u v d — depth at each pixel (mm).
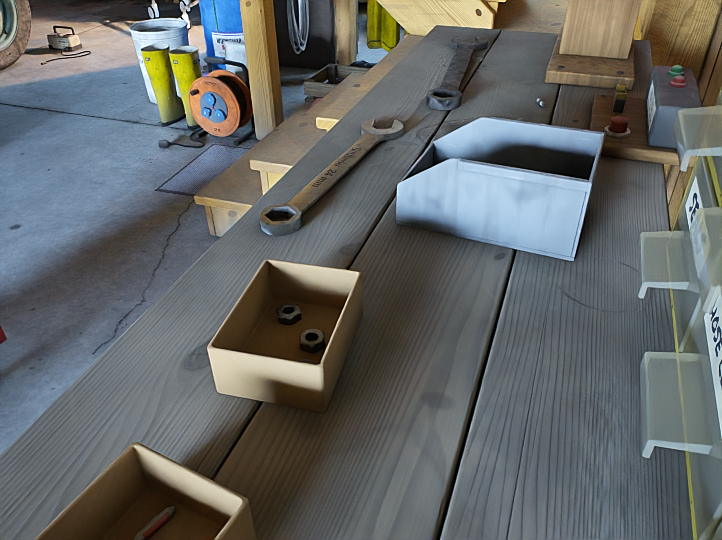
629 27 867
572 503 318
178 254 2132
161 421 369
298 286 446
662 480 328
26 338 1780
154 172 2674
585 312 446
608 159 656
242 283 483
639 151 645
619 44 883
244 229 551
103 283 1998
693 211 368
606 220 552
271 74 2730
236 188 2161
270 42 2666
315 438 356
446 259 505
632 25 864
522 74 899
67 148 2907
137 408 378
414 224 546
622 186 605
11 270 2070
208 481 287
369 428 361
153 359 413
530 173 470
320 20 3662
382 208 578
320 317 441
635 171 632
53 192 2536
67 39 4258
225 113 2840
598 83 840
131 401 382
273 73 2746
